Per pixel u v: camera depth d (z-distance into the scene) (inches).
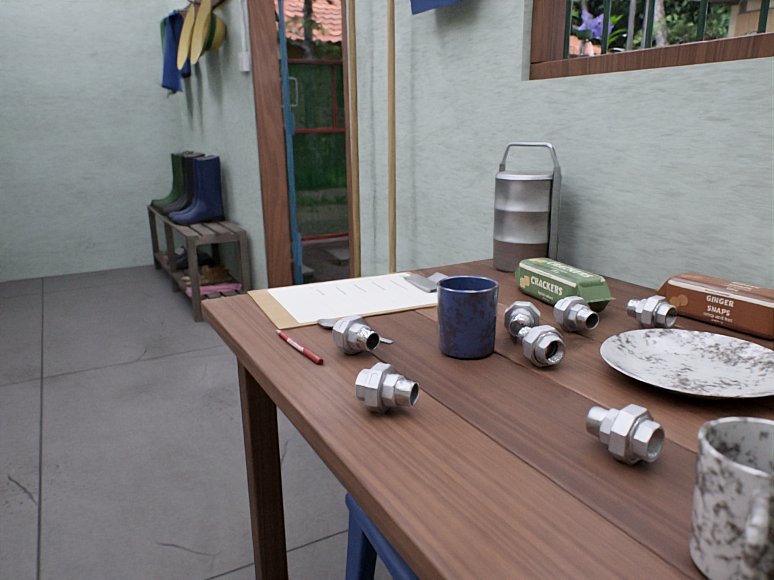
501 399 25.83
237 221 139.52
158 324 128.88
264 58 113.33
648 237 42.12
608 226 45.05
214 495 69.51
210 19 118.83
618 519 18.07
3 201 162.80
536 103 49.80
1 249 165.06
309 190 206.66
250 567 58.24
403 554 17.97
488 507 18.67
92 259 176.01
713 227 37.86
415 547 17.19
